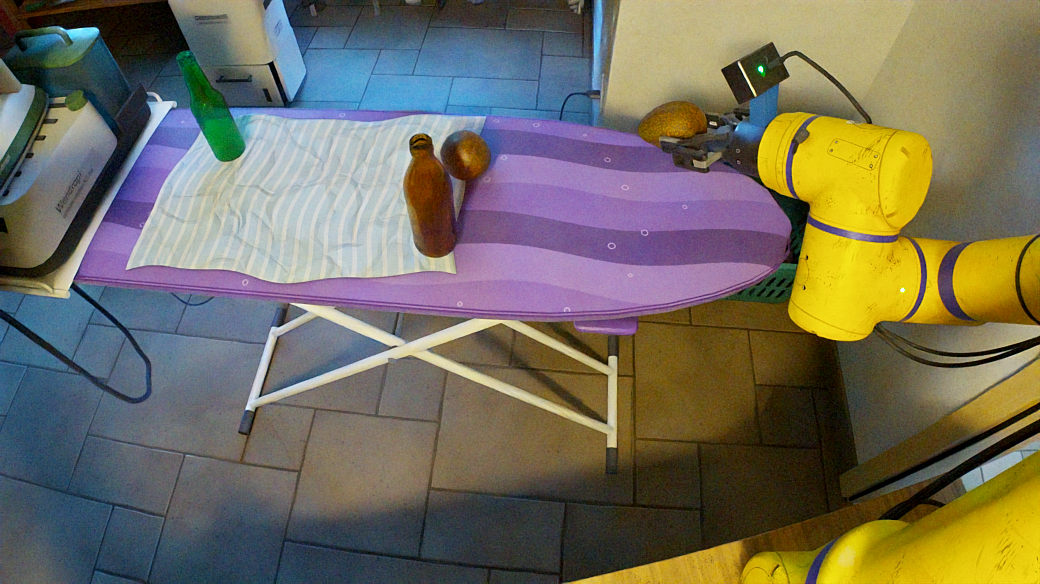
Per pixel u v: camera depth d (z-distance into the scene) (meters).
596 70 1.979
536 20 2.437
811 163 0.572
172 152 0.911
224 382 1.539
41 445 1.423
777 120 0.623
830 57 1.319
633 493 1.381
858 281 0.562
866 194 0.526
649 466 1.415
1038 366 0.767
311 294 0.765
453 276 0.773
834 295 0.577
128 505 1.347
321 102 2.159
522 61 2.276
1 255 0.728
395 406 1.506
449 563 1.296
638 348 1.591
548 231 0.811
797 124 0.597
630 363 1.567
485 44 2.342
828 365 1.520
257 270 0.777
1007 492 0.276
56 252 0.774
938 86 1.079
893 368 1.217
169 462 1.413
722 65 1.390
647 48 1.376
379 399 1.518
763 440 1.443
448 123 0.929
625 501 1.369
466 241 0.802
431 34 2.387
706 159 0.688
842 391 1.429
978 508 0.298
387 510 1.361
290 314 1.656
